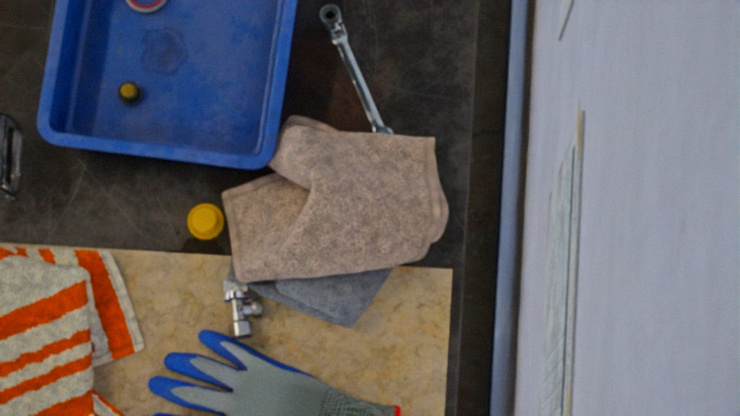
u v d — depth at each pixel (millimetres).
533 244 1713
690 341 633
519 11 2411
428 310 1849
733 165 562
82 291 1829
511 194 2319
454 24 1895
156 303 1858
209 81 1889
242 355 1832
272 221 1836
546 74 1659
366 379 1841
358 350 1845
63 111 1876
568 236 1219
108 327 1852
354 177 1806
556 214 1357
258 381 1819
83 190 1880
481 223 2770
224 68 1890
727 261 562
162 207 1875
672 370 676
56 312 1826
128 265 1865
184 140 1880
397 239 1813
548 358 1353
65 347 1821
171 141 1881
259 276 1808
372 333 1847
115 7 1903
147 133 1882
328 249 1791
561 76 1438
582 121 1170
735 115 563
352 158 1831
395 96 1885
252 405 1814
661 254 729
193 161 1825
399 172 1844
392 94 1885
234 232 1856
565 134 1350
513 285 2101
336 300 1817
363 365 1843
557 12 1543
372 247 1803
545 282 1445
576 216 1163
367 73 1889
